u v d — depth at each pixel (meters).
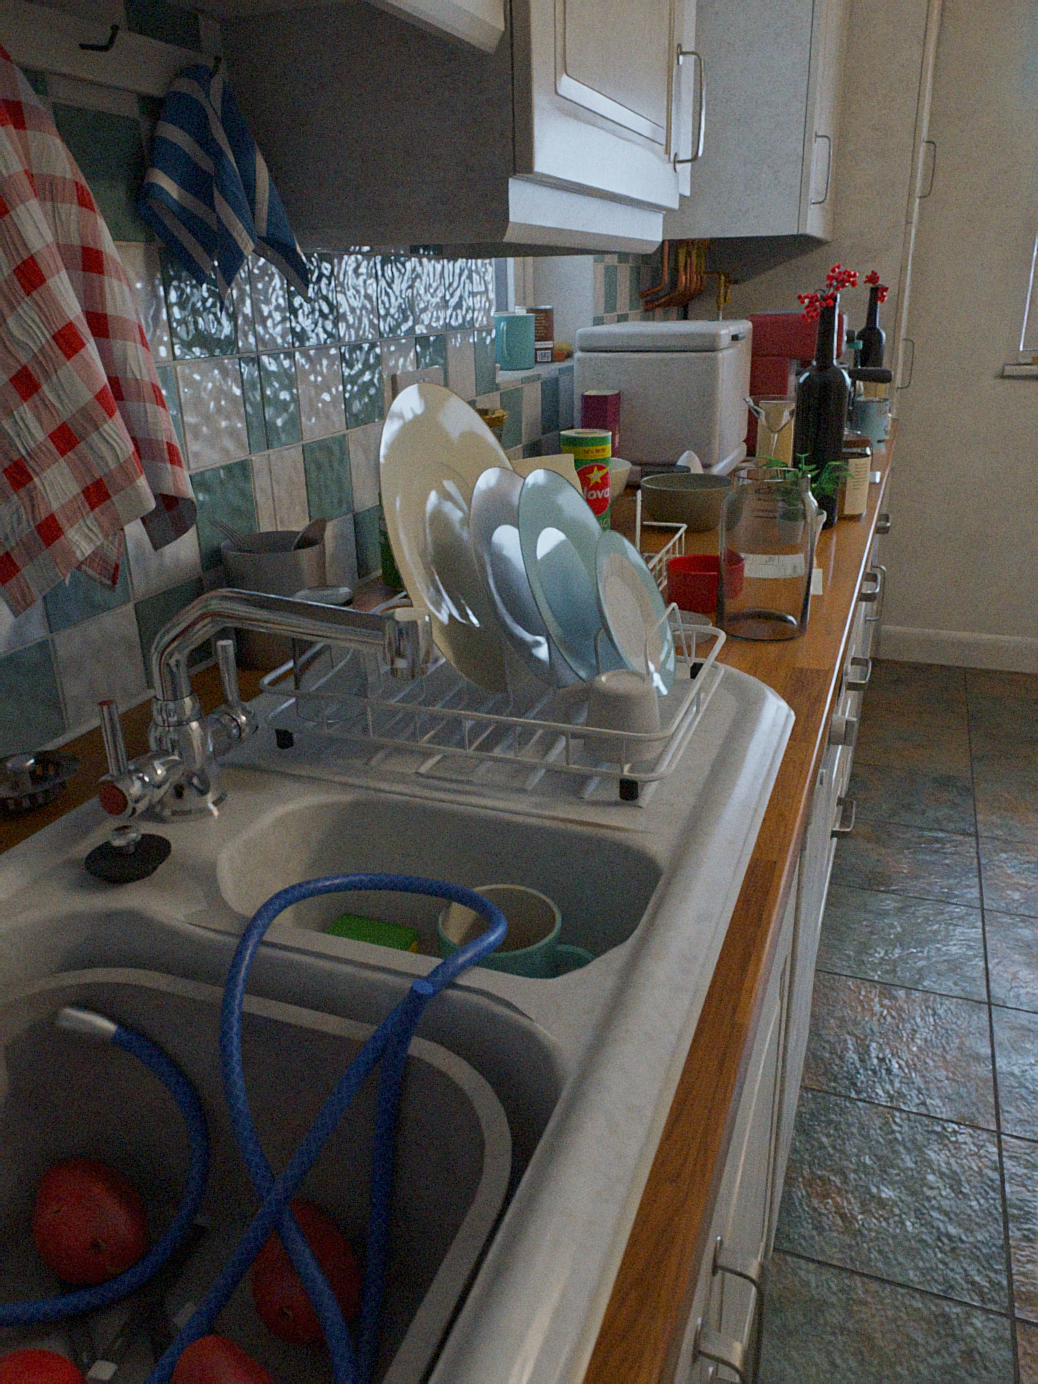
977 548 3.441
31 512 0.715
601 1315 0.381
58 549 0.727
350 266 1.236
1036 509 3.338
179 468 0.796
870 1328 1.327
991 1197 1.511
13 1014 0.597
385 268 1.315
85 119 0.835
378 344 1.319
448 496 0.885
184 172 0.904
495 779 0.786
